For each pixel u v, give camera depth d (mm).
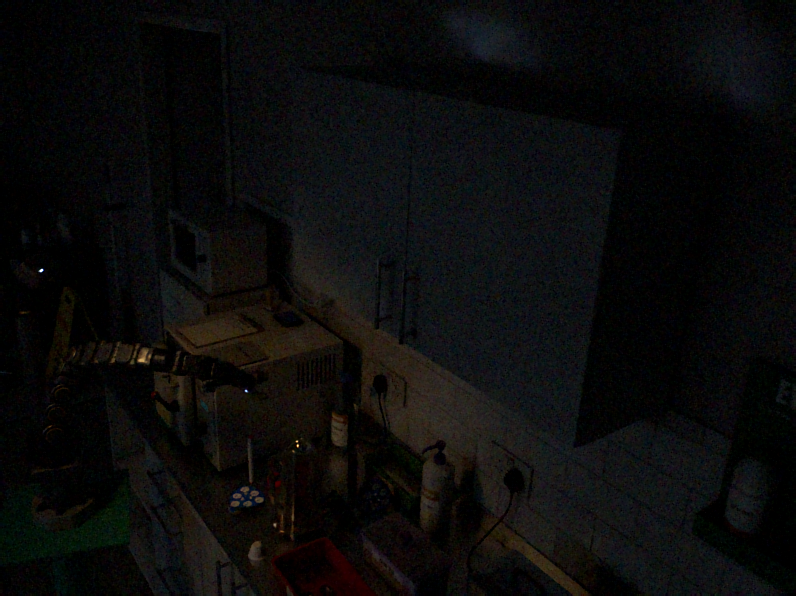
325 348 2252
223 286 2527
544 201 1242
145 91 3628
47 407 1889
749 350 1300
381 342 2265
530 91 1536
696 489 1433
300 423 2286
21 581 2942
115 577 2985
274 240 2740
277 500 2074
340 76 1678
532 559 1860
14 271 1824
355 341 2392
